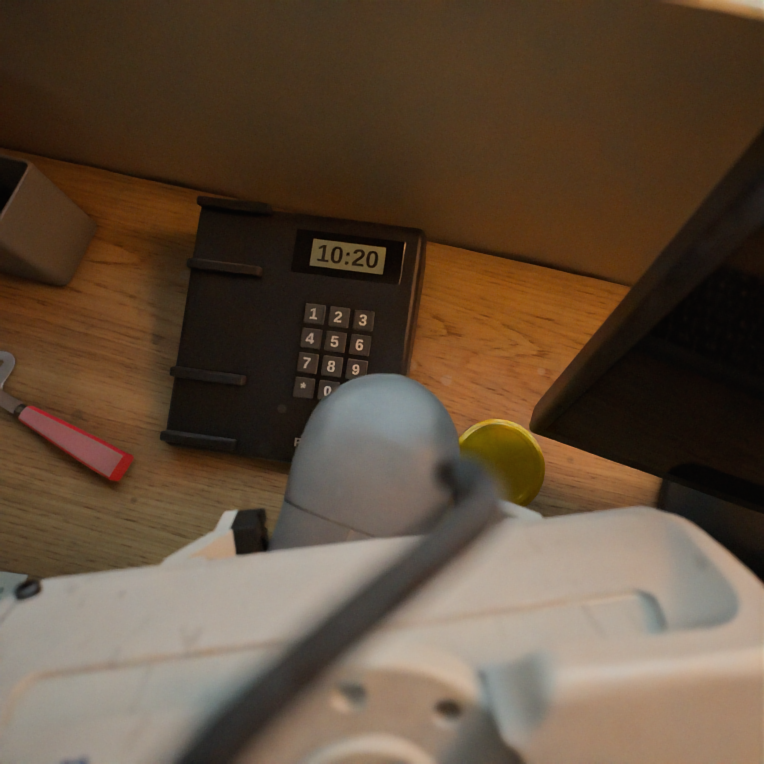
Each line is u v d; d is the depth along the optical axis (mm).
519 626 123
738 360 181
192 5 318
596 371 229
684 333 178
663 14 253
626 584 131
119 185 524
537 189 404
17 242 422
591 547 147
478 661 113
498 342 476
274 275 428
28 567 411
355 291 426
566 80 305
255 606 131
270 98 380
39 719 105
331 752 95
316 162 440
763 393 195
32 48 390
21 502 426
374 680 95
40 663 117
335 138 405
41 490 429
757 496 298
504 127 352
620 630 119
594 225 429
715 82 283
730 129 309
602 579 133
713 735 97
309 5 299
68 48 381
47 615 132
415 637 121
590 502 433
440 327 480
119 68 388
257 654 119
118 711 106
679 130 318
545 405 302
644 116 315
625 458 321
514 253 501
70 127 480
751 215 125
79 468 435
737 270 143
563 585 132
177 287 489
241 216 431
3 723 103
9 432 444
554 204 416
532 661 98
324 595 134
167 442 426
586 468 441
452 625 124
